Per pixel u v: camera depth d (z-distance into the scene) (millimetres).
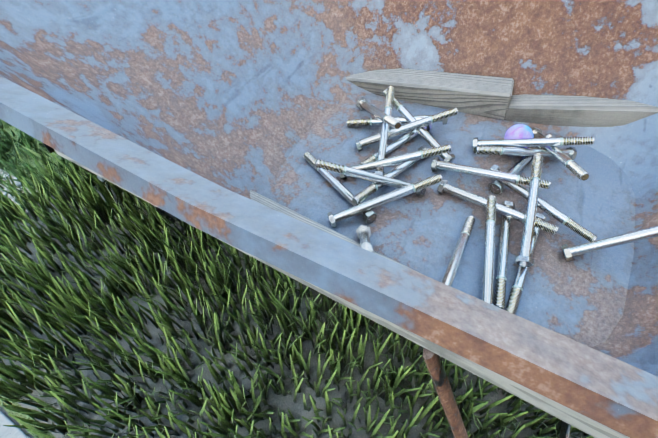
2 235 855
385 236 493
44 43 407
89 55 444
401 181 514
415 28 628
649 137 546
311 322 739
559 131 597
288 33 627
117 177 195
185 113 505
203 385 745
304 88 632
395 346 751
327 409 690
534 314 431
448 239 489
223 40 566
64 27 436
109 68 455
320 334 765
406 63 652
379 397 729
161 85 496
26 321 824
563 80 582
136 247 827
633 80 546
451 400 468
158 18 515
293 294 795
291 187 542
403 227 500
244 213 179
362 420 707
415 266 467
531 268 464
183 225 931
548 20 561
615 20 533
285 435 648
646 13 516
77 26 448
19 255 825
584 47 557
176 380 717
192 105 517
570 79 578
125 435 661
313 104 629
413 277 163
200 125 514
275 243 163
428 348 419
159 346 790
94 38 457
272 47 612
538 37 574
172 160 435
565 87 584
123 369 759
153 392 690
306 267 161
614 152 566
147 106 470
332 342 744
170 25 523
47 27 422
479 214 511
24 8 413
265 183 538
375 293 151
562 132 595
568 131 592
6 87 240
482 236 491
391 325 436
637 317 418
